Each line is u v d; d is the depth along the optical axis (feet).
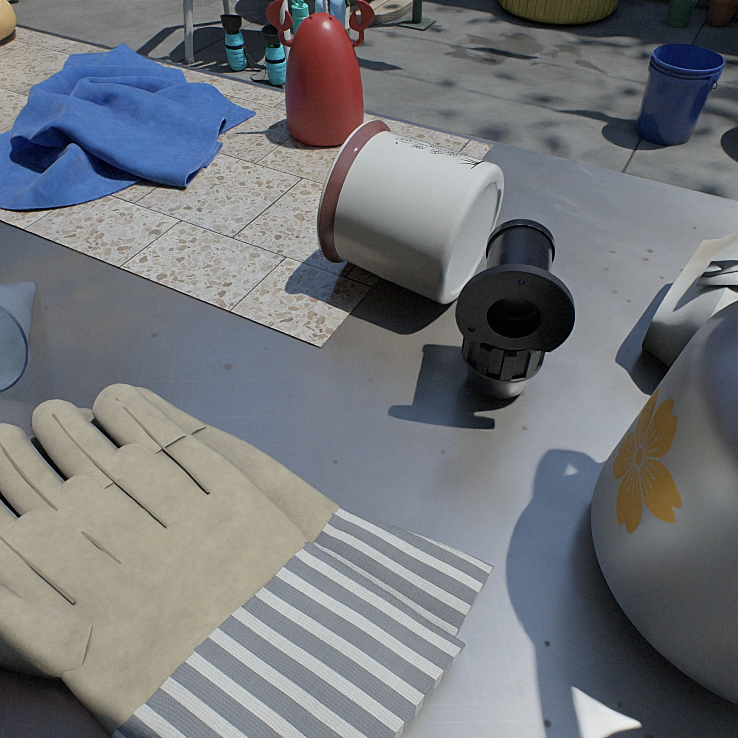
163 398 1.249
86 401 1.244
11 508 1.053
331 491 1.104
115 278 1.502
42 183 1.674
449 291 1.346
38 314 1.417
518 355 1.135
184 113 1.928
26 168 1.826
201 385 1.272
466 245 1.331
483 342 1.091
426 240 1.240
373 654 0.839
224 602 0.885
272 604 0.891
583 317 1.405
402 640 0.858
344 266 1.525
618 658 0.913
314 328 1.379
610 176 1.806
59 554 0.935
